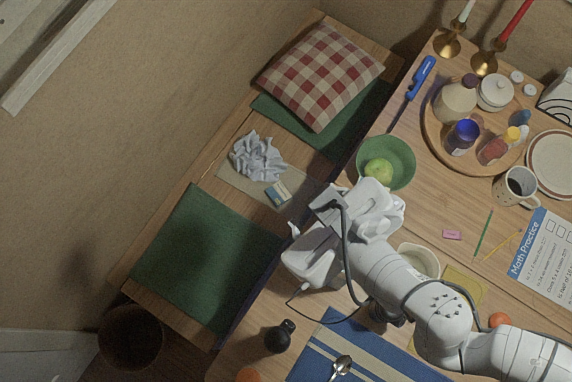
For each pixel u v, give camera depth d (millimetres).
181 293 1485
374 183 791
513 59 1508
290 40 1778
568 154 1333
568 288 1234
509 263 1256
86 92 926
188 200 1574
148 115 1198
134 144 1218
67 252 1215
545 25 1321
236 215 1564
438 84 1399
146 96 1137
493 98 1272
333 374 1161
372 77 1624
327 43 1607
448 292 627
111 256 1481
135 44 979
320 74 1569
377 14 1723
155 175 1439
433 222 1285
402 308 637
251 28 1445
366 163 1312
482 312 1220
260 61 1671
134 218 1478
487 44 1523
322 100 1555
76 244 1235
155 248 1528
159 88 1170
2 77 650
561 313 1220
